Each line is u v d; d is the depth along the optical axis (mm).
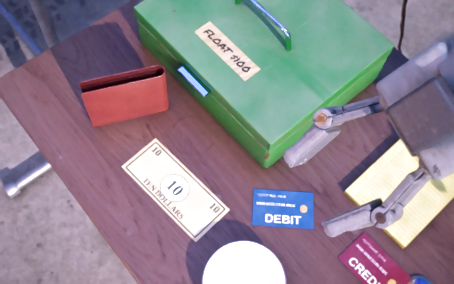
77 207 1580
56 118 847
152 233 772
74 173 808
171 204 791
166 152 827
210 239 771
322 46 814
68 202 1585
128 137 837
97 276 1495
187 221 781
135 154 825
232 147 835
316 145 410
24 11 1882
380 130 855
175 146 832
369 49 814
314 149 418
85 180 804
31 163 1635
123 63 895
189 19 829
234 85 780
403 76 349
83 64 892
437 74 336
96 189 798
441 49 333
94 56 900
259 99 771
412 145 329
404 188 372
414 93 325
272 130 750
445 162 339
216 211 788
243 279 740
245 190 804
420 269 761
